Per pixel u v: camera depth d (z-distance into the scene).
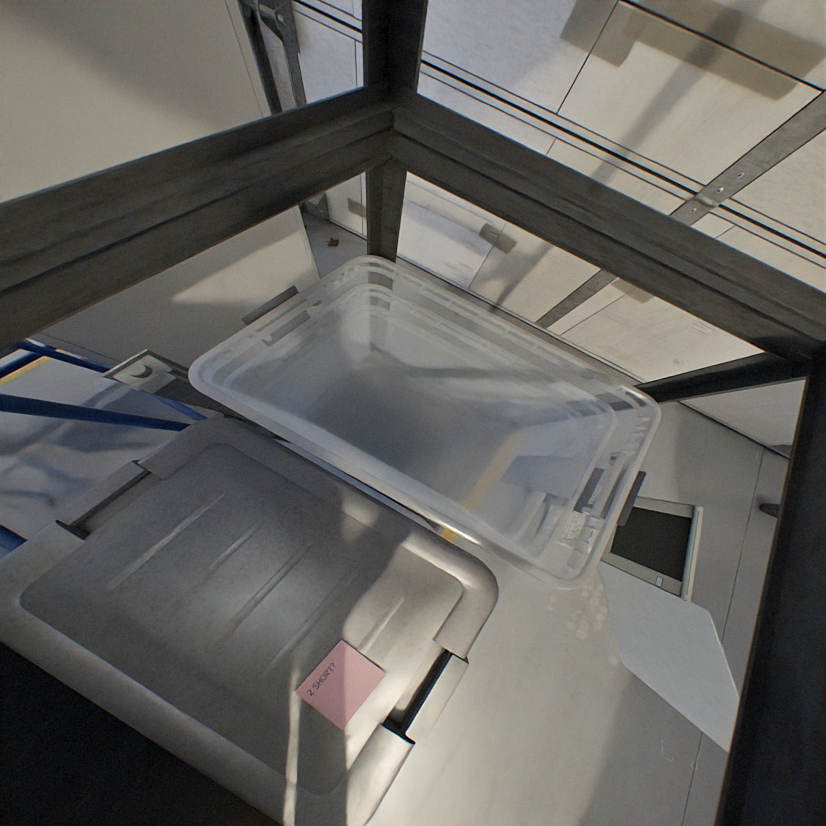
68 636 0.250
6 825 0.214
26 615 0.249
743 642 0.716
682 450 0.909
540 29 0.414
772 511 0.842
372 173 0.280
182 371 0.328
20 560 0.261
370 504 0.330
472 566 0.322
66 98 0.197
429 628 0.295
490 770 0.549
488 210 0.263
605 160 0.508
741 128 0.405
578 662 0.641
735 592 0.762
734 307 0.240
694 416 0.971
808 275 0.512
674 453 0.900
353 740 0.254
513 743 0.570
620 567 0.646
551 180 0.223
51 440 0.638
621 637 0.657
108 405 0.684
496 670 0.611
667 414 0.955
